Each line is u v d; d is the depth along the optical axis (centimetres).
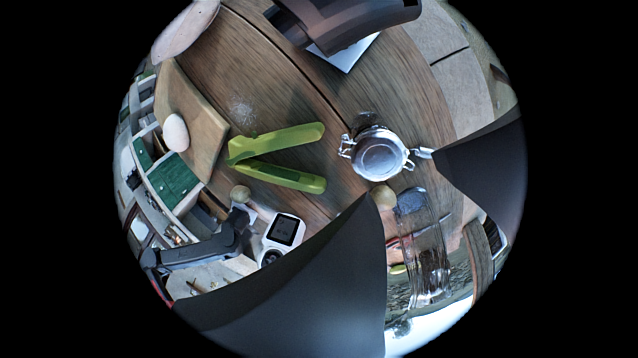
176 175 96.2
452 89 22.8
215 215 141.5
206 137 22.9
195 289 71.7
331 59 14.0
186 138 22.5
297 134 18.0
